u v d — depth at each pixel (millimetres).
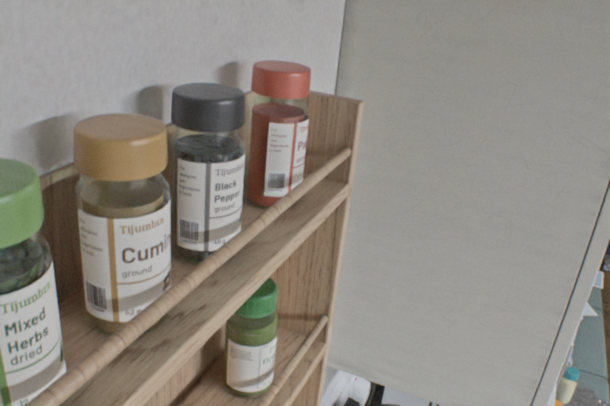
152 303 258
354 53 638
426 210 670
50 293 212
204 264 292
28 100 259
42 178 275
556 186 602
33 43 253
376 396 1473
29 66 255
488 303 681
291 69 397
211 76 406
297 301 560
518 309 668
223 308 315
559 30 547
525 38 562
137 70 328
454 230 665
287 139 406
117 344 231
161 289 280
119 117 266
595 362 2428
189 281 278
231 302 322
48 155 280
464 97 607
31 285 199
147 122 263
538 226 624
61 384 206
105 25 294
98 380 253
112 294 266
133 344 278
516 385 705
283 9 485
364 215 705
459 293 691
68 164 293
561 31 547
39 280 203
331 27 602
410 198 673
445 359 732
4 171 199
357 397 1197
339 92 661
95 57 294
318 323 538
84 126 250
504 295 669
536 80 572
